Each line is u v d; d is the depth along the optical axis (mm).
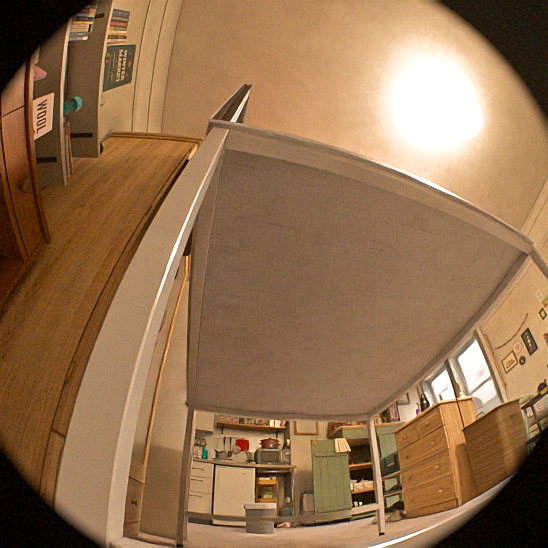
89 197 948
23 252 557
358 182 587
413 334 965
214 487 2612
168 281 218
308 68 1897
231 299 829
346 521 2400
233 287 797
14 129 388
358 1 1411
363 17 1517
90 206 907
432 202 573
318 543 1025
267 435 3761
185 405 1626
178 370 1797
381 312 873
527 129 1877
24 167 479
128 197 993
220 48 1770
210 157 383
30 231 574
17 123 390
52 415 393
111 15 667
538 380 2124
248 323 902
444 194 590
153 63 1718
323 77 1944
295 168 571
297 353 1019
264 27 1649
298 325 909
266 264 742
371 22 1540
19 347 463
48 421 380
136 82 1563
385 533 944
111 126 1472
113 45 1053
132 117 1743
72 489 81
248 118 2210
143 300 182
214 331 932
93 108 951
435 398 4226
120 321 165
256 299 828
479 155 2247
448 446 1282
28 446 318
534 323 2450
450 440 1314
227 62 1861
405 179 567
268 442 3385
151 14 1257
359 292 811
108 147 1339
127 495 759
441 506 1063
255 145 507
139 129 1962
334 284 789
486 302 856
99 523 73
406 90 1938
